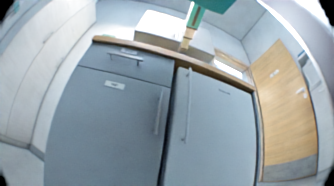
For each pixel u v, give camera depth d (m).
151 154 0.394
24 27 0.255
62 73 0.981
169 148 0.429
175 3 2.017
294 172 0.564
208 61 1.320
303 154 0.546
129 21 1.599
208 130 0.498
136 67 0.525
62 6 0.585
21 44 0.303
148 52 0.582
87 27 1.276
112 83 0.462
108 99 0.432
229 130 0.528
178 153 0.425
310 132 0.541
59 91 0.902
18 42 0.258
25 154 0.383
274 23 1.309
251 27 2.031
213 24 2.316
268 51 1.460
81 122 0.365
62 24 0.743
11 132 0.282
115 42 0.533
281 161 0.858
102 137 0.370
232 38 2.381
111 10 1.660
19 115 0.419
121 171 0.340
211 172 0.420
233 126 0.545
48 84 0.850
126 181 0.328
